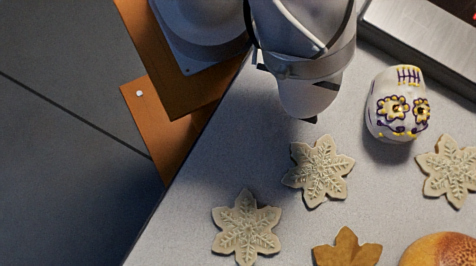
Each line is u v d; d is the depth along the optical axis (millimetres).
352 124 538
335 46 326
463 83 521
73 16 1449
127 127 1410
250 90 534
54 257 1335
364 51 553
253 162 521
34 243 1336
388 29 515
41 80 1410
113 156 1393
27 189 1358
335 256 500
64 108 1403
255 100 533
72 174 1375
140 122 1403
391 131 479
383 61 553
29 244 1335
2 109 1387
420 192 532
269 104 533
